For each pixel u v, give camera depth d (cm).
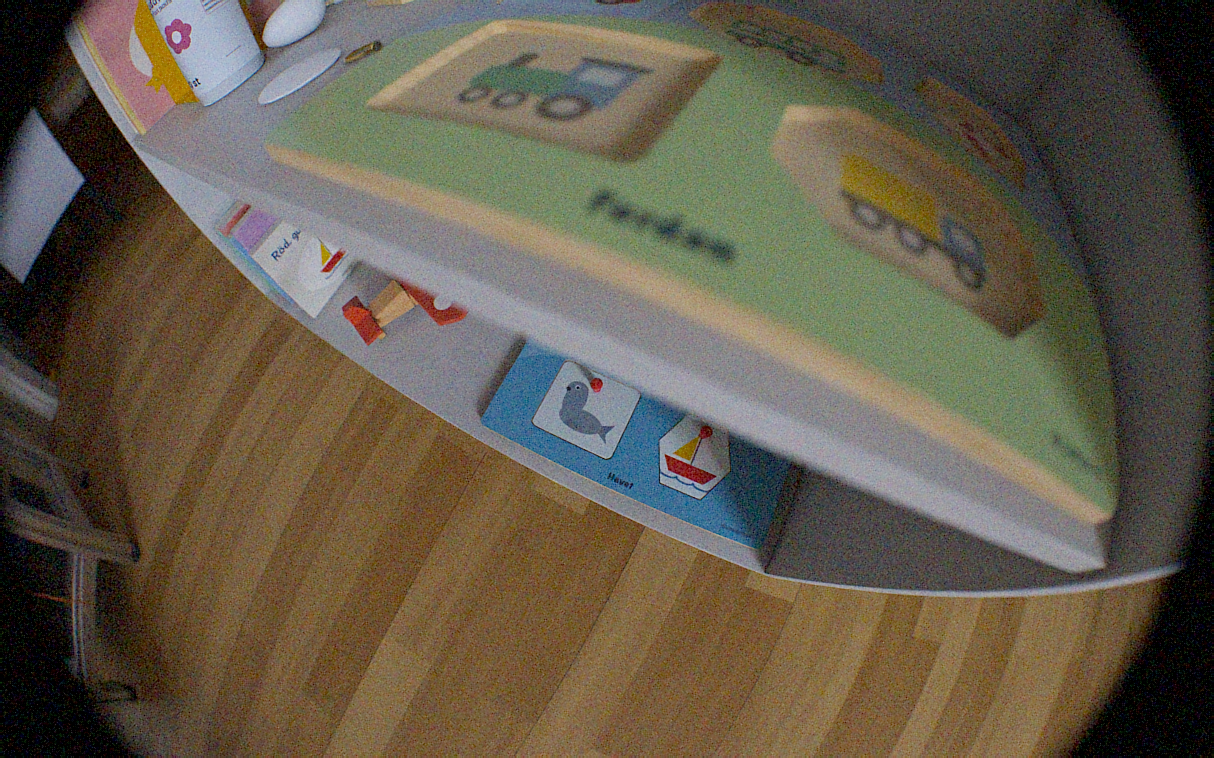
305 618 35.0
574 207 7.7
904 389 6.0
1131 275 5.7
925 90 12.9
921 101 11.1
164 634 28.4
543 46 12.6
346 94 11.0
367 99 10.6
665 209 7.7
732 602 37.5
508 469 44.7
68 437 41.2
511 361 43.4
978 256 8.1
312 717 28.4
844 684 31.3
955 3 11.3
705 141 8.7
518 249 8.5
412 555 39.9
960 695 26.6
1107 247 7.1
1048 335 6.3
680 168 8.2
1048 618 27.8
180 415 46.5
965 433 5.8
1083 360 6.0
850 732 27.9
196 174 13.5
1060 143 10.0
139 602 29.6
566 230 7.4
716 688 33.0
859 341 6.3
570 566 39.9
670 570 39.5
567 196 7.9
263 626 33.5
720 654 34.8
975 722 23.3
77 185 52.1
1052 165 10.9
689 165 8.3
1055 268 7.4
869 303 6.7
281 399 48.3
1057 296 6.9
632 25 12.4
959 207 9.0
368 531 40.9
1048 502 5.4
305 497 42.2
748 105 9.6
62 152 39.0
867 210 8.6
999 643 28.8
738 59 11.1
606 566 39.8
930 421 6.2
